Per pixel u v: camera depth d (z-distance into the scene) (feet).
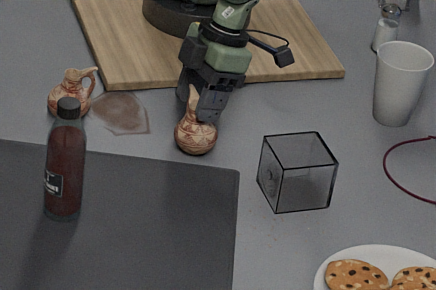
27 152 5.545
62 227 5.147
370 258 5.174
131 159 5.598
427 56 6.022
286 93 6.228
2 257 4.950
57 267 4.941
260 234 5.279
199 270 5.031
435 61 6.677
